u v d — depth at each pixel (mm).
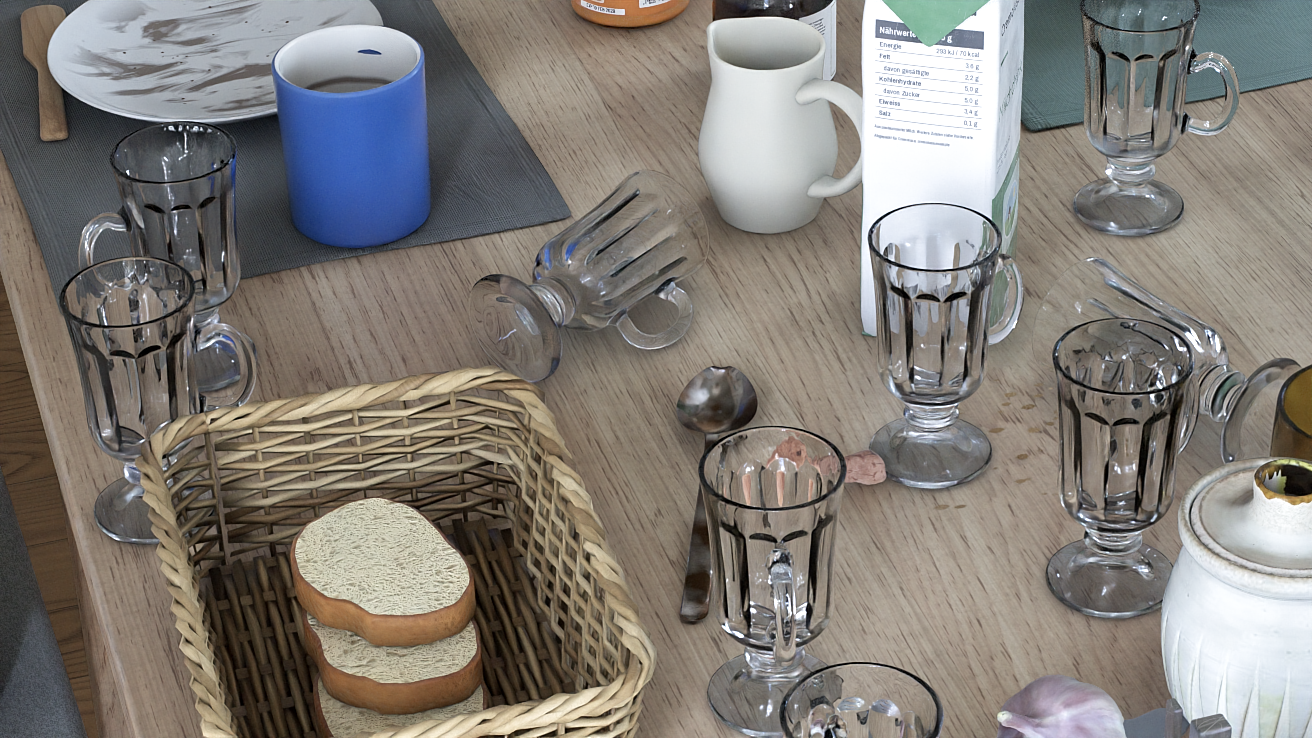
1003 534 1561
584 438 1636
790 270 1760
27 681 1956
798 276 1755
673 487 1600
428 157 1791
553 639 1494
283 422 1655
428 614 1432
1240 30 1964
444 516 1573
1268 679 1390
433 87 1932
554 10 2014
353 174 1755
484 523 1567
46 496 2908
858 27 1985
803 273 1757
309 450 1537
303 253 1785
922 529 1566
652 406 1658
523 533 1540
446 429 1554
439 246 1790
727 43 1784
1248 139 1861
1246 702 1399
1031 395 1656
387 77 1803
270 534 1552
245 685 1476
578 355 1698
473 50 1975
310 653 1458
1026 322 1712
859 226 1795
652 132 1887
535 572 1523
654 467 1614
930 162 1636
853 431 1635
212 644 1468
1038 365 1679
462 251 1786
